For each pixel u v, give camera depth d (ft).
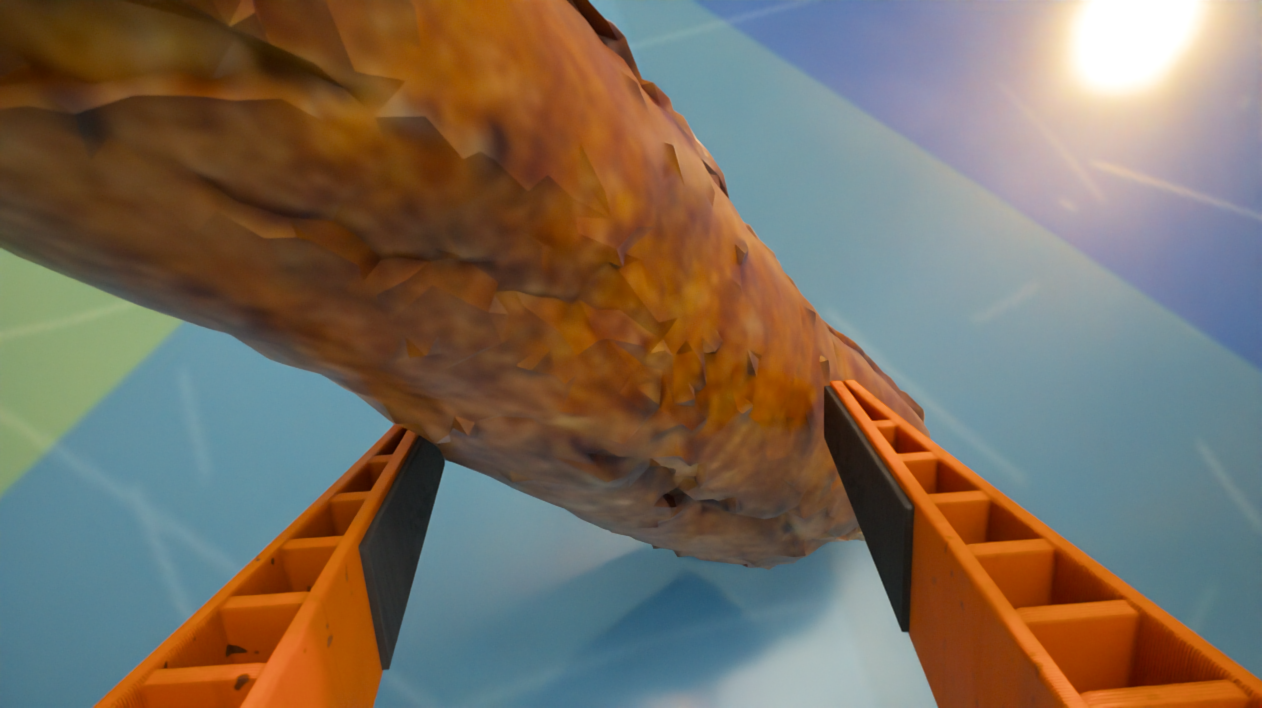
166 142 0.214
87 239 0.229
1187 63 1.148
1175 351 0.949
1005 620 0.283
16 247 0.240
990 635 0.293
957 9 1.169
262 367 0.883
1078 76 1.126
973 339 0.942
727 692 0.769
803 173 1.030
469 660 0.769
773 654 0.785
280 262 0.256
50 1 0.185
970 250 0.994
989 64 1.126
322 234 0.258
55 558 0.788
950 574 0.329
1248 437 0.907
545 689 0.762
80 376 0.868
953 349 0.935
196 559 0.795
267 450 0.845
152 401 0.861
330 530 0.403
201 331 0.898
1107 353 0.943
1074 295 0.974
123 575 0.785
